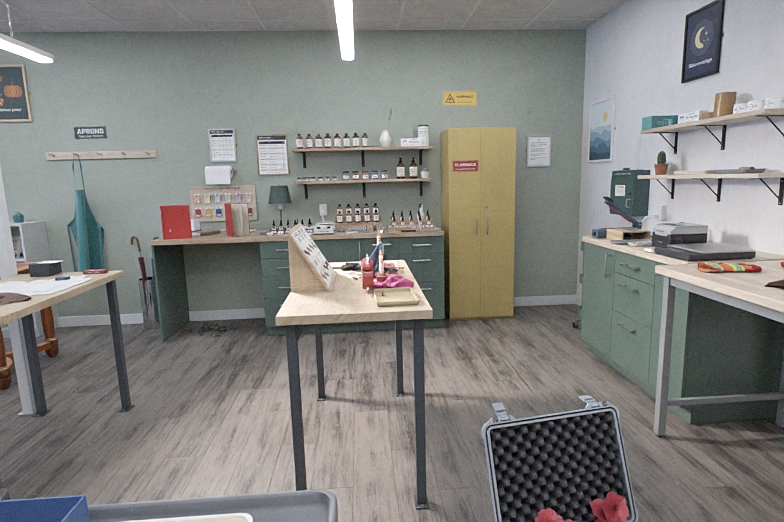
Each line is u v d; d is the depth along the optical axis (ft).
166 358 12.713
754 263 7.941
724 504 6.599
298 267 7.276
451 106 15.642
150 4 12.496
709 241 10.420
